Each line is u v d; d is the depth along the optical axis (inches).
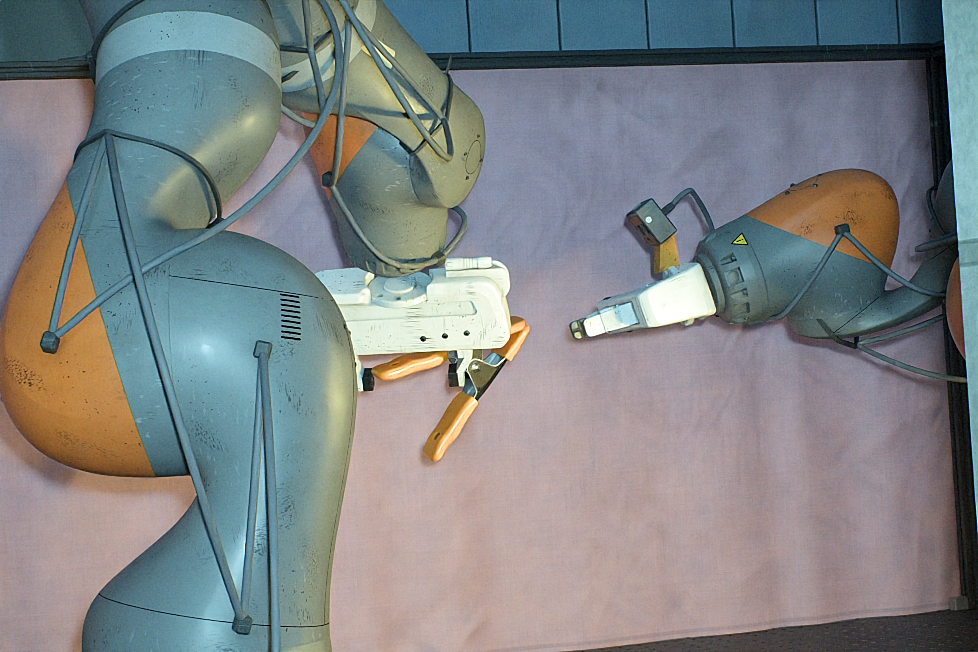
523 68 115.33
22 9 143.09
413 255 83.52
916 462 122.14
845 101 121.43
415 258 83.67
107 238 61.53
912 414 122.19
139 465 61.62
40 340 60.75
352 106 77.12
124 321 60.05
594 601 115.84
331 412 61.38
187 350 59.86
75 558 107.80
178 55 64.22
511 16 118.68
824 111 121.24
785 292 89.65
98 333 60.15
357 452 112.39
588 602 115.73
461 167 80.83
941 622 117.20
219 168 64.86
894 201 90.37
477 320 86.01
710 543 118.05
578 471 115.81
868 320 90.39
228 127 64.41
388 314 86.16
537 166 115.77
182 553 60.60
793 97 120.71
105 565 108.39
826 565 120.31
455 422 88.78
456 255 114.64
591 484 116.05
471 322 86.06
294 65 74.91
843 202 89.50
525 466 115.34
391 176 80.78
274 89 65.92
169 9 64.93
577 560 115.64
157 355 56.41
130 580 61.23
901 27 125.88
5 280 107.35
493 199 115.24
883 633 114.39
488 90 115.29
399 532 113.21
